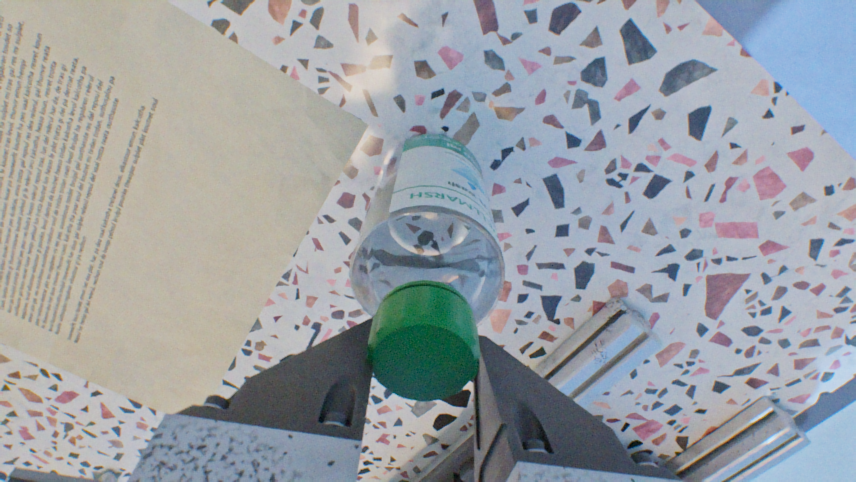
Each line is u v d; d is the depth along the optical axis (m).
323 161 0.257
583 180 0.259
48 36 0.229
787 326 0.304
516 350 0.319
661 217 0.268
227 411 0.099
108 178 0.265
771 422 0.319
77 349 0.330
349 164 0.258
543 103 0.239
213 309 0.309
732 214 0.266
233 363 0.332
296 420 0.101
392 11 0.221
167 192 0.269
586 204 0.266
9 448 0.390
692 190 0.260
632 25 0.220
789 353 0.315
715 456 0.345
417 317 0.122
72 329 0.321
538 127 0.245
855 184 0.255
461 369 0.128
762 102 0.235
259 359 0.330
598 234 0.275
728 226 0.270
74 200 0.273
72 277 0.300
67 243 0.287
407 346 0.124
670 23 0.219
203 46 0.230
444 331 0.122
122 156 0.259
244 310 0.309
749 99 0.235
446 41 0.226
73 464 0.397
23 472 0.092
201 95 0.241
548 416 0.120
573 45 0.225
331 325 0.313
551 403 0.126
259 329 0.316
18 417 0.370
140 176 0.264
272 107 0.244
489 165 0.256
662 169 0.254
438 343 0.124
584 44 0.225
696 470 0.347
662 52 0.226
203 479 0.084
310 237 0.281
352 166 0.259
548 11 0.219
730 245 0.276
